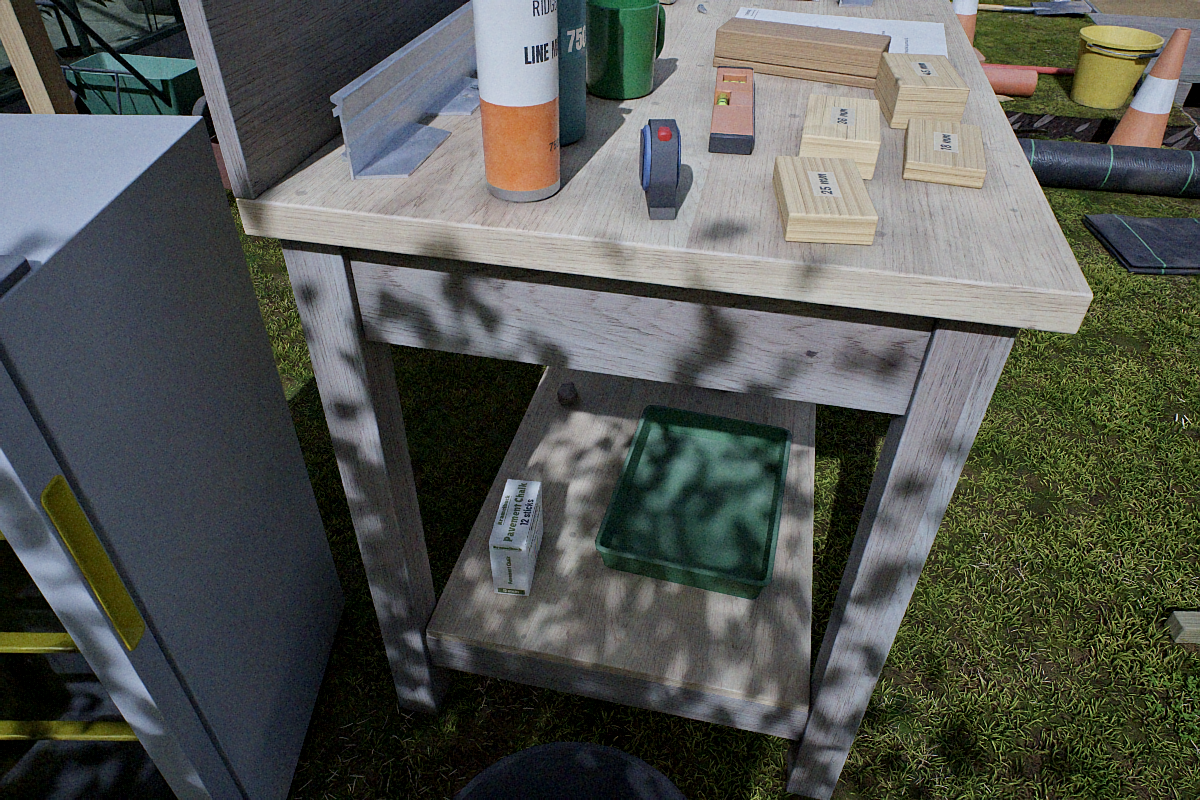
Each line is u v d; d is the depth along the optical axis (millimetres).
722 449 1436
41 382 628
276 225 719
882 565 854
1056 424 1821
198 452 880
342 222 702
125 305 740
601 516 1313
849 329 705
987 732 1243
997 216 697
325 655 1307
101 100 2877
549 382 1590
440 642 1154
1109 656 1360
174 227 825
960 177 739
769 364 745
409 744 1228
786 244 654
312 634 1245
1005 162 790
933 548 1535
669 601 1183
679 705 1120
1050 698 1298
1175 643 1381
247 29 666
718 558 1242
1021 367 1985
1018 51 4138
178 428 837
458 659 1171
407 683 1222
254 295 1020
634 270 668
